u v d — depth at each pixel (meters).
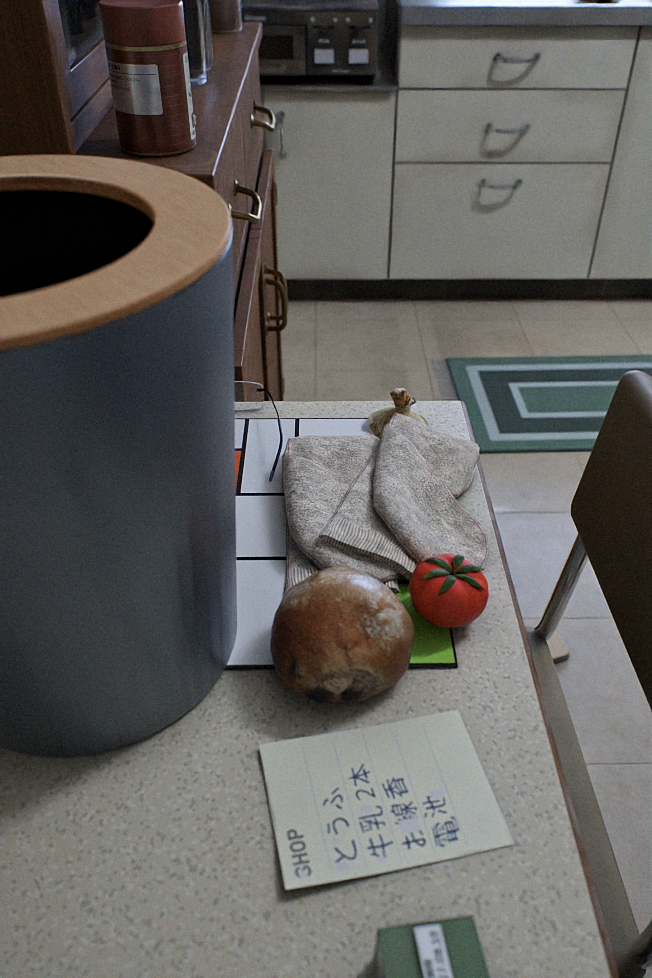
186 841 0.483
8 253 0.542
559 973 0.428
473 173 2.468
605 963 0.432
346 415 0.848
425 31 2.235
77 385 0.353
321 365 2.424
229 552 0.527
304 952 0.435
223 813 0.497
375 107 2.350
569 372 2.388
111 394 0.366
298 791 0.507
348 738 0.538
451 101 2.344
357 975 0.426
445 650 0.595
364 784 0.512
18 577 0.410
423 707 0.559
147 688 0.506
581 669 1.528
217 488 0.473
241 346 1.001
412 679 0.578
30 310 0.344
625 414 0.726
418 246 2.603
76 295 0.355
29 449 0.361
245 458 0.782
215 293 0.401
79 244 0.544
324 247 2.599
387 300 2.779
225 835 0.486
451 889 0.462
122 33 0.792
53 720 0.496
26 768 0.520
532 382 2.342
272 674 0.580
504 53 2.272
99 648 0.462
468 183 2.485
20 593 0.417
